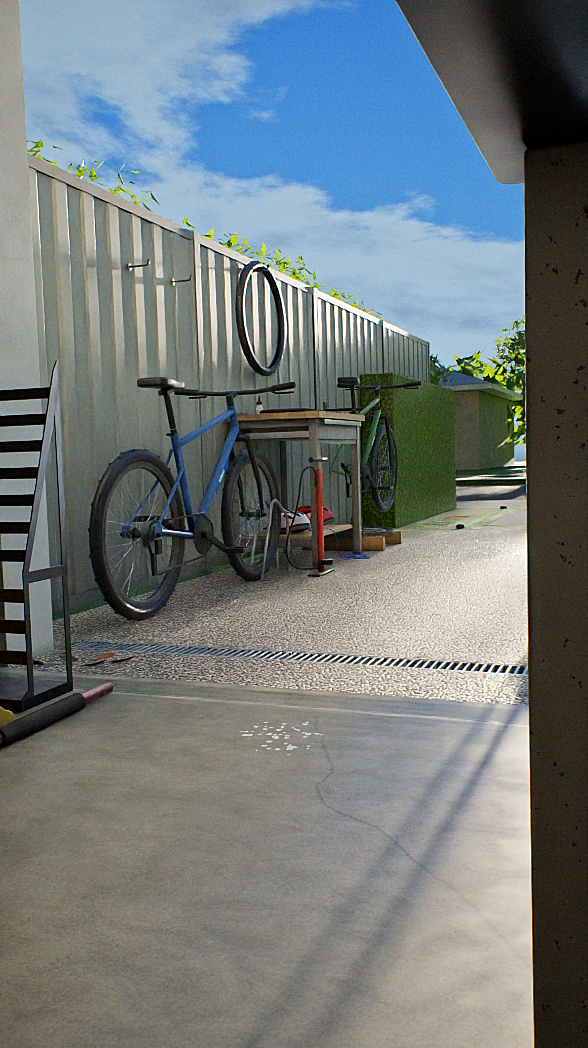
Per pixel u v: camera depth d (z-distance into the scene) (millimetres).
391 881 1315
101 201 3889
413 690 2355
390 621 3322
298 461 6086
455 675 2500
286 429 4964
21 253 2837
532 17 298
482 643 2901
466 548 5702
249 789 1692
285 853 1417
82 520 3738
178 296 4506
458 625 3209
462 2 287
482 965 1098
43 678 2607
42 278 3509
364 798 1631
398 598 3837
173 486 3653
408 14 293
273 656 2802
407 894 1276
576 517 429
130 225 4101
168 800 1650
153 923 1218
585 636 432
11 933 1205
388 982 1068
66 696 2400
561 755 441
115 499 3986
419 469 8083
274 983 1072
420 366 9378
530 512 437
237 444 5017
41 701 2333
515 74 343
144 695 2385
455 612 3468
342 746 1923
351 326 7152
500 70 339
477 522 7705
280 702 2278
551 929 450
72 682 2458
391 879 1321
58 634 3262
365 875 1336
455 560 5099
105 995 1060
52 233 3569
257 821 1543
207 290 4821
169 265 4440
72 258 3692
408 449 7708
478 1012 1008
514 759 1814
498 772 1744
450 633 3073
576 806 440
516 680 2428
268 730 2049
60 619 3570
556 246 423
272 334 5662
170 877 1348
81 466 3747
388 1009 1017
